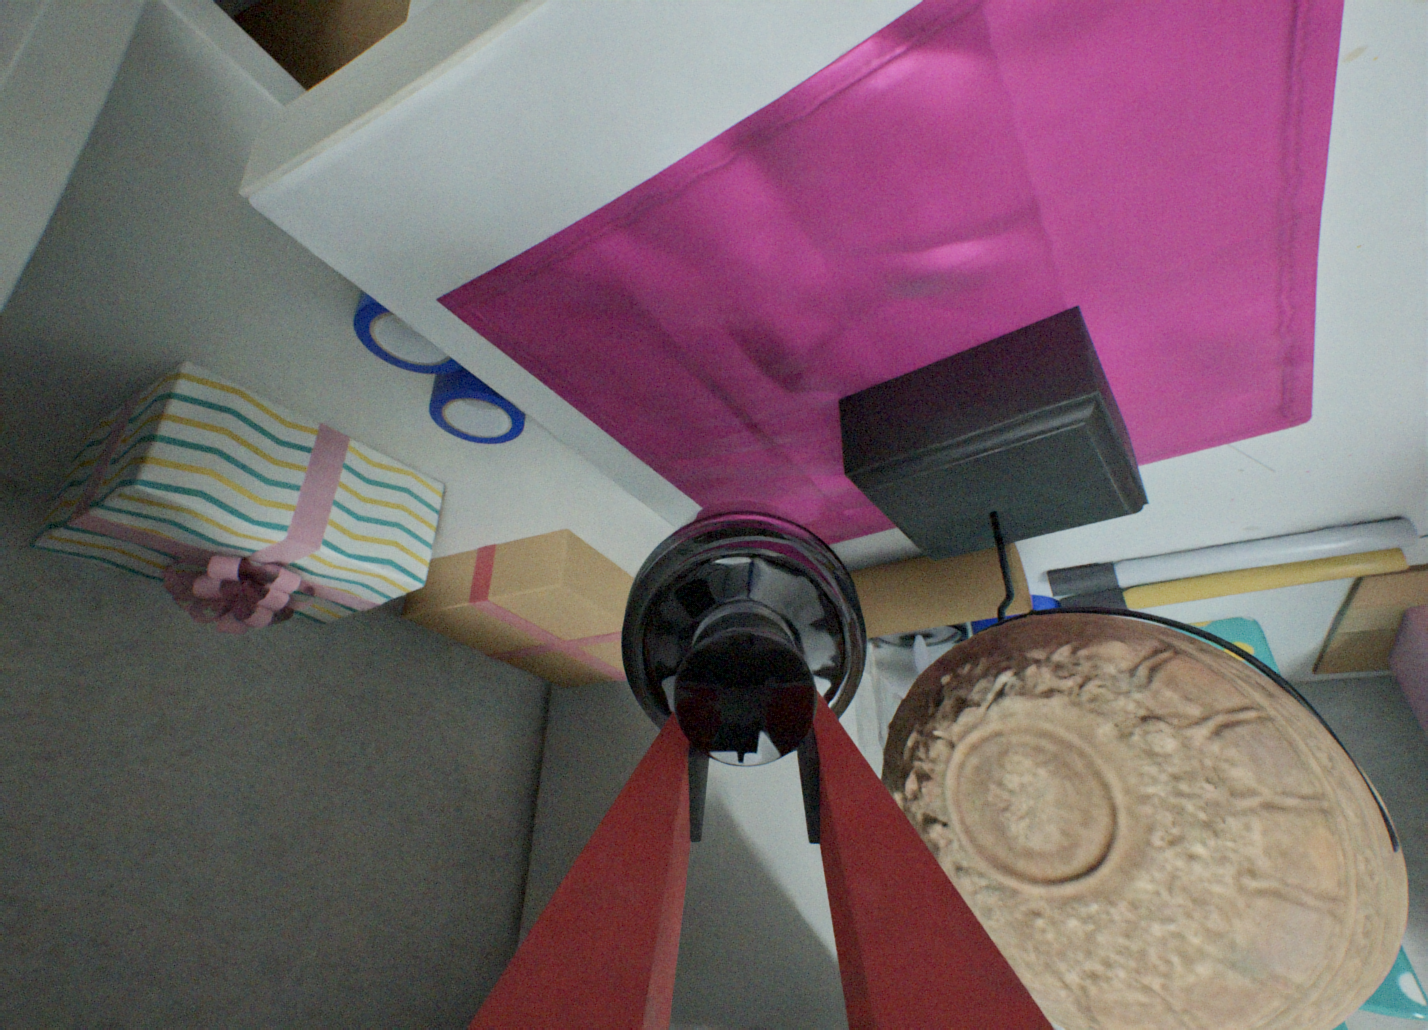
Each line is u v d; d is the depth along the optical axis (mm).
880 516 377
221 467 432
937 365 275
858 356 275
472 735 805
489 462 518
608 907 101
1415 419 315
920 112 199
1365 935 184
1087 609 243
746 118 200
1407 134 214
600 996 87
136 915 550
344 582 499
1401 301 263
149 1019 548
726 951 675
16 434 504
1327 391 299
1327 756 194
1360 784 199
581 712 860
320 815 658
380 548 489
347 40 523
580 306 255
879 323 261
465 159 213
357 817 684
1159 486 355
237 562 449
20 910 508
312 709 670
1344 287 256
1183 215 228
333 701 686
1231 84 198
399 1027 683
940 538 310
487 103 200
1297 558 388
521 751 858
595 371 283
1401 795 545
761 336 266
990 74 192
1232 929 174
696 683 139
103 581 572
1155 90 198
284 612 494
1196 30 188
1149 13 184
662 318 259
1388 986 401
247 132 322
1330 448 331
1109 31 186
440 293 254
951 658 227
